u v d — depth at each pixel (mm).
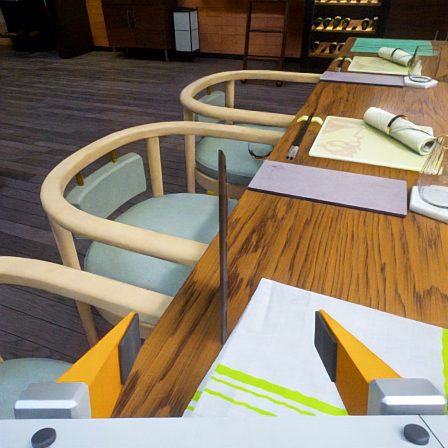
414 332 353
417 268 436
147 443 96
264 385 311
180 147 2579
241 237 491
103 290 534
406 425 98
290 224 513
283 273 433
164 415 299
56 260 1613
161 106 3329
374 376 129
